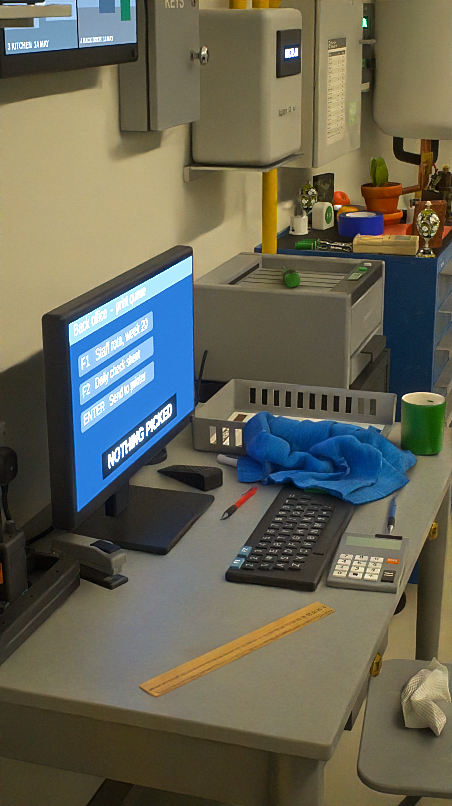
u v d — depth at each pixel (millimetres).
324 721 1397
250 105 2389
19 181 1812
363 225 3107
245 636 1578
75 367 1640
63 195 1955
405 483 2051
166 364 1966
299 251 2917
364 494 1996
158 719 1412
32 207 1859
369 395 2352
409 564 1784
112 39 1911
